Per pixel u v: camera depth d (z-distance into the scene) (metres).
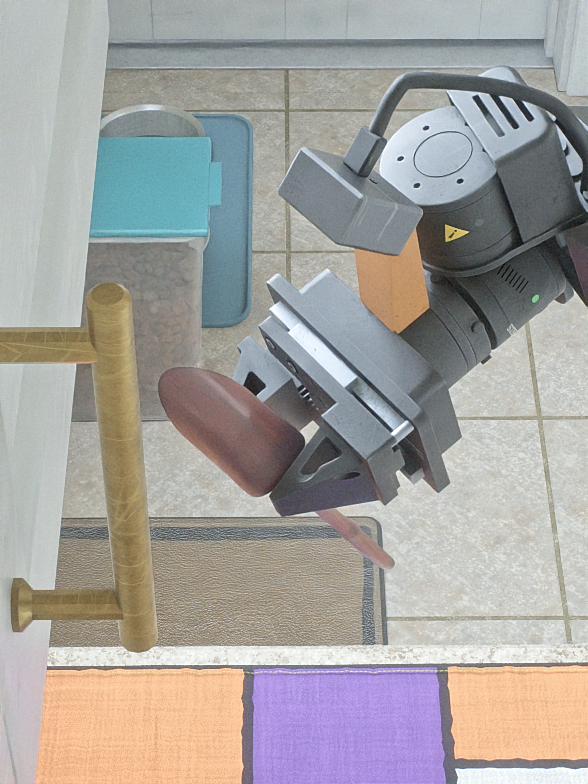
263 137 2.943
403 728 1.107
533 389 2.573
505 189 0.809
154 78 3.045
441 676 1.132
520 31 3.091
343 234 0.765
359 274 0.841
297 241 2.777
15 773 0.512
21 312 0.582
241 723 1.108
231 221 2.802
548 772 1.086
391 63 3.069
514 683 1.129
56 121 0.671
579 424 2.528
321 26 3.080
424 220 0.817
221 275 2.721
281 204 2.834
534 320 2.664
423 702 1.119
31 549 0.544
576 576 2.351
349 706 1.117
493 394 2.565
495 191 0.811
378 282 0.829
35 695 0.549
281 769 1.086
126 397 0.443
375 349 0.841
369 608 2.304
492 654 1.145
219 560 2.354
